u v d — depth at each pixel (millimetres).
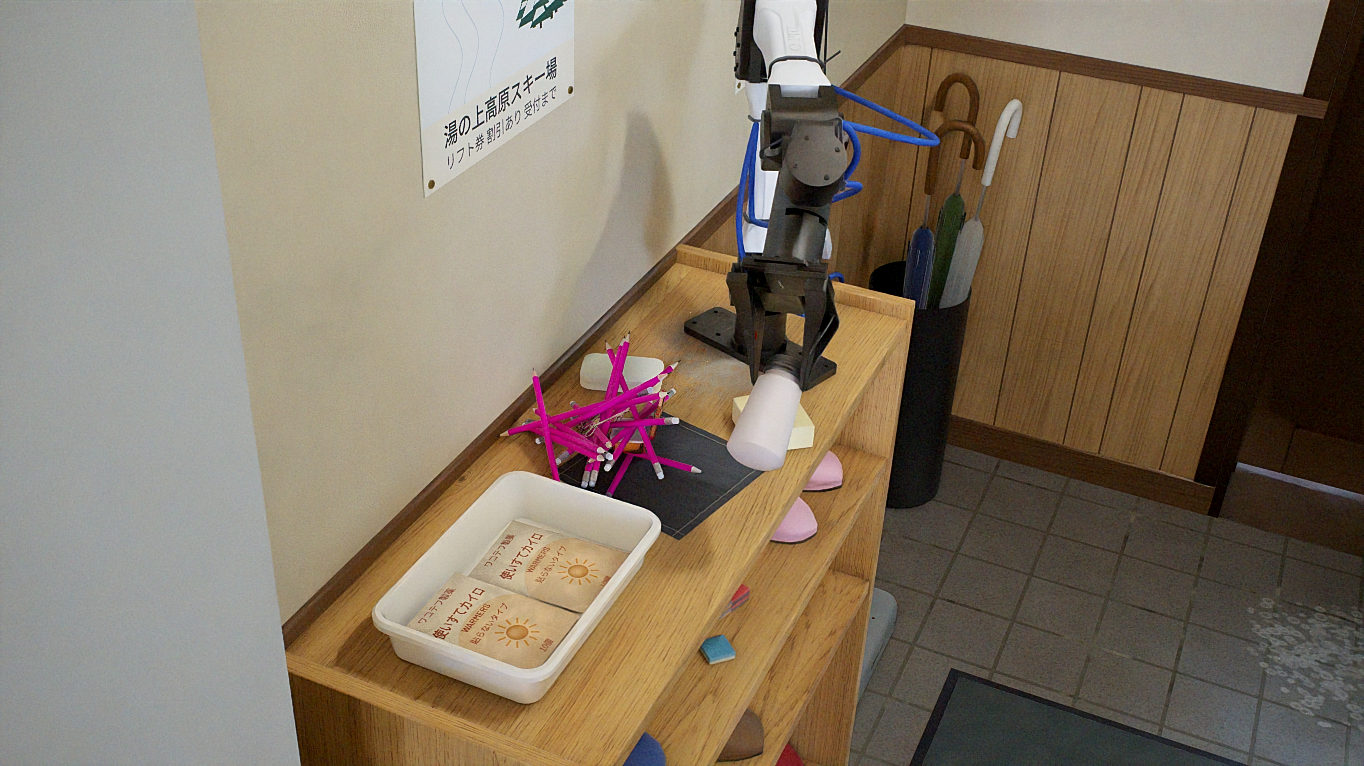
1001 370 3116
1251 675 2666
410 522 1499
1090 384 3044
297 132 1172
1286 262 2744
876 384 1968
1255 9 2561
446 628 1333
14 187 720
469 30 1369
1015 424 3166
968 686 2604
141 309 815
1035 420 3140
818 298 1354
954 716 2541
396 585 1344
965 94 2857
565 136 1615
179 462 878
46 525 806
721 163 2095
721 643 1675
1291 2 2531
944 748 2477
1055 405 3102
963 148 2788
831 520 1895
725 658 1663
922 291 2771
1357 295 2956
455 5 1335
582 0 1568
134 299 808
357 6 1202
